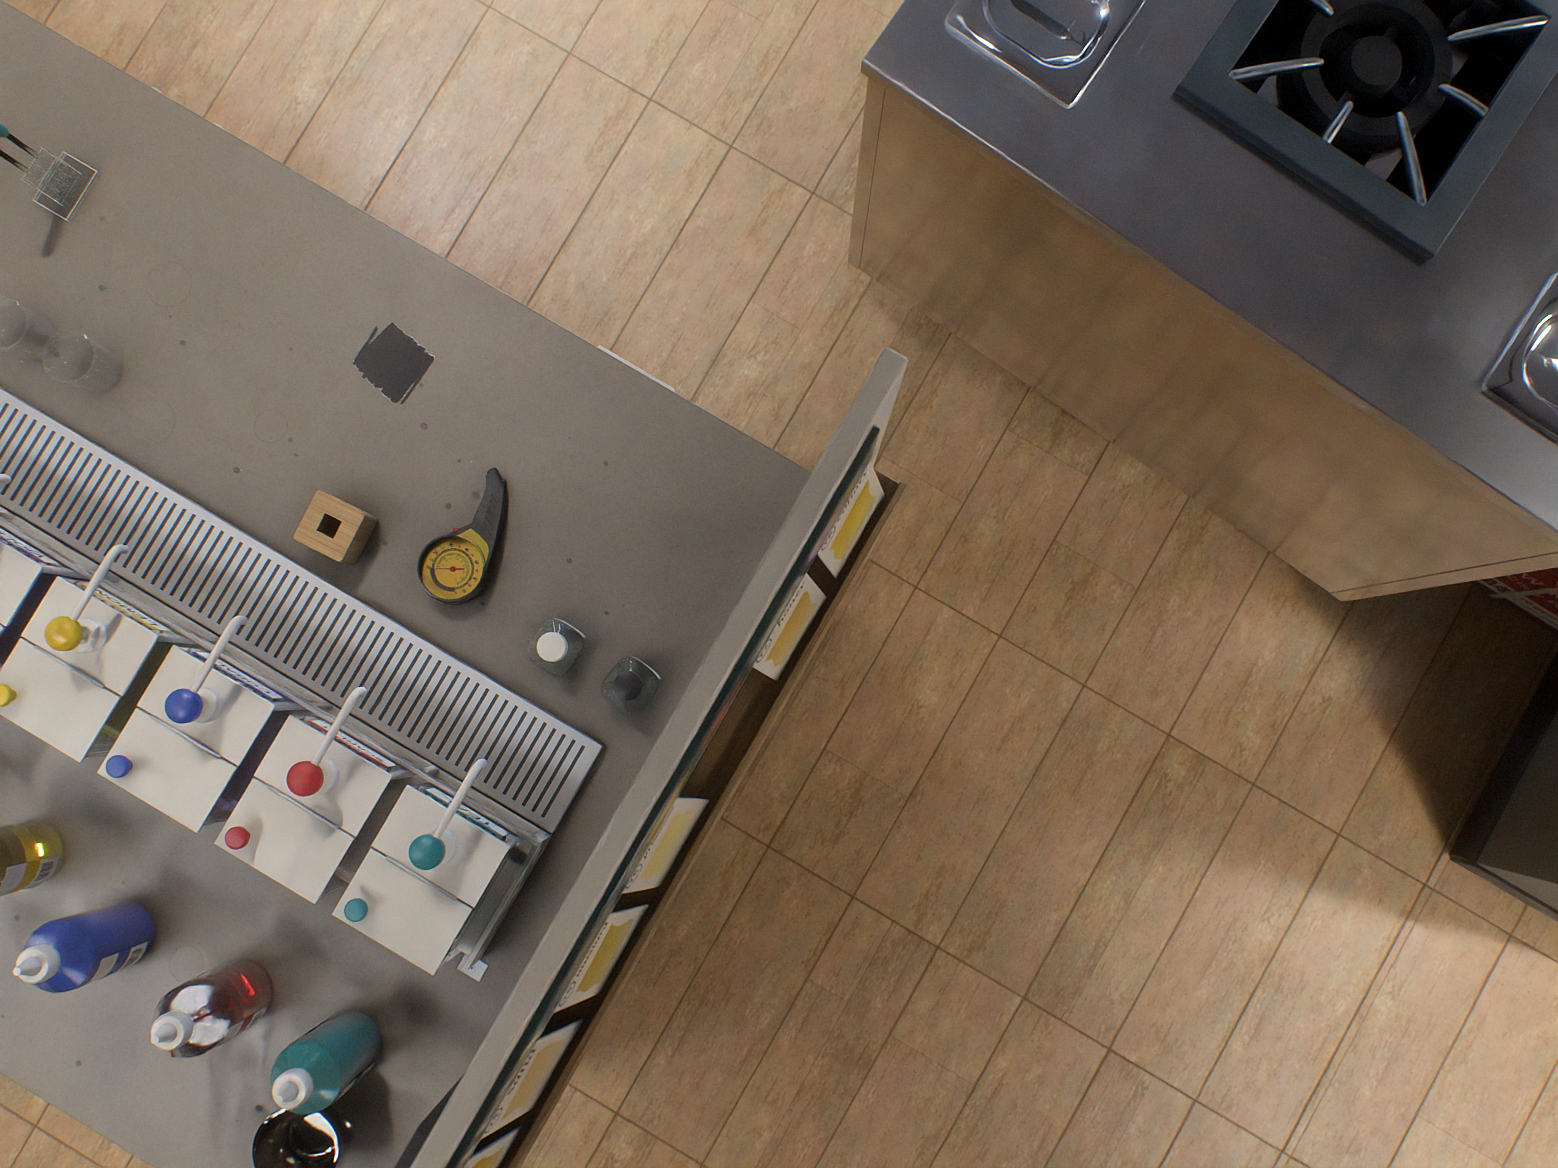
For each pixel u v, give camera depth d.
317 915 1.496
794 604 0.989
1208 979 2.380
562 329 1.542
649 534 1.526
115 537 1.510
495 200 2.473
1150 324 1.751
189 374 1.537
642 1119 2.359
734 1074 2.365
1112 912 2.387
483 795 1.494
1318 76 1.587
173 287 1.544
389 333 1.540
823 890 2.388
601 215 2.471
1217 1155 2.359
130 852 1.500
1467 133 1.859
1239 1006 2.377
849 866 2.391
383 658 1.502
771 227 2.471
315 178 2.474
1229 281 1.554
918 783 2.402
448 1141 0.778
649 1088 2.363
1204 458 2.078
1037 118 1.567
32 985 1.489
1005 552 2.431
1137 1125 2.362
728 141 2.482
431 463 1.531
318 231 1.549
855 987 2.376
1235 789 2.403
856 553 1.084
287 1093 1.292
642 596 1.521
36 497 1.513
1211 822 2.399
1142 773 2.404
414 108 2.484
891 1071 2.367
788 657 1.066
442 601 1.495
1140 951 2.383
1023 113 1.567
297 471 1.530
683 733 0.795
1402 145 1.552
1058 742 2.407
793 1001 2.376
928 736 2.407
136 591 1.508
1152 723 2.411
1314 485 1.893
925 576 2.427
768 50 2.494
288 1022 1.487
